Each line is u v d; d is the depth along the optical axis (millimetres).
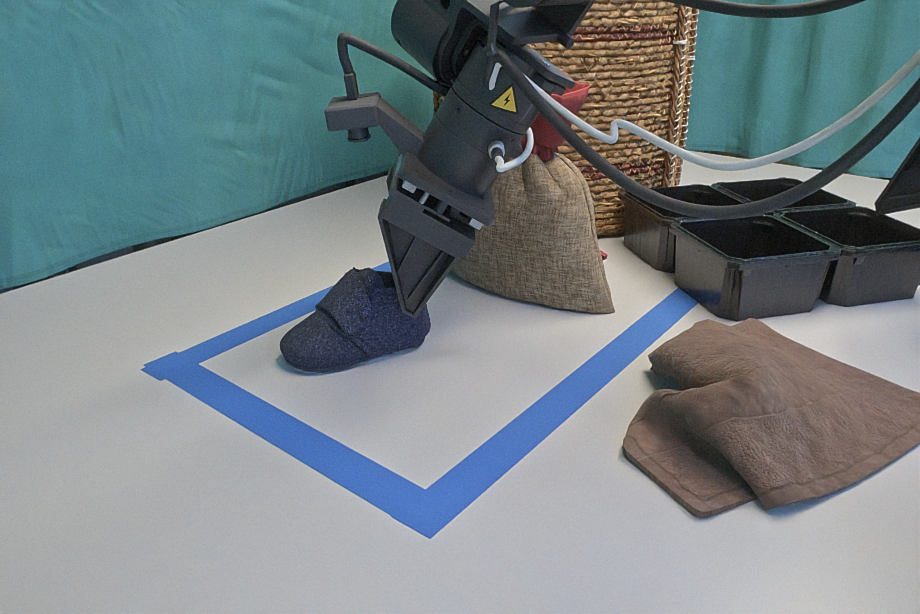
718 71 1176
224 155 870
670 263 728
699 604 350
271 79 903
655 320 635
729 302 624
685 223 695
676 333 612
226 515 411
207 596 357
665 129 811
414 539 393
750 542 387
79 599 354
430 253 537
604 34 727
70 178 743
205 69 822
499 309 659
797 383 475
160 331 624
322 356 545
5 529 399
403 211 496
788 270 618
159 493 428
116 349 594
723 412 431
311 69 959
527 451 464
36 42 680
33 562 377
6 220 696
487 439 476
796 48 1091
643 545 387
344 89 1017
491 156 480
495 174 517
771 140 1154
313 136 990
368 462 454
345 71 499
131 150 792
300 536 395
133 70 767
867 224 733
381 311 555
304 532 398
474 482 436
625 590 358
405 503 419
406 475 443
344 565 376
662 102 790
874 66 1024
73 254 765
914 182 568
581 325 628
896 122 332
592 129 427
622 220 822
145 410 510
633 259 769
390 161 1115
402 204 494
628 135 780
